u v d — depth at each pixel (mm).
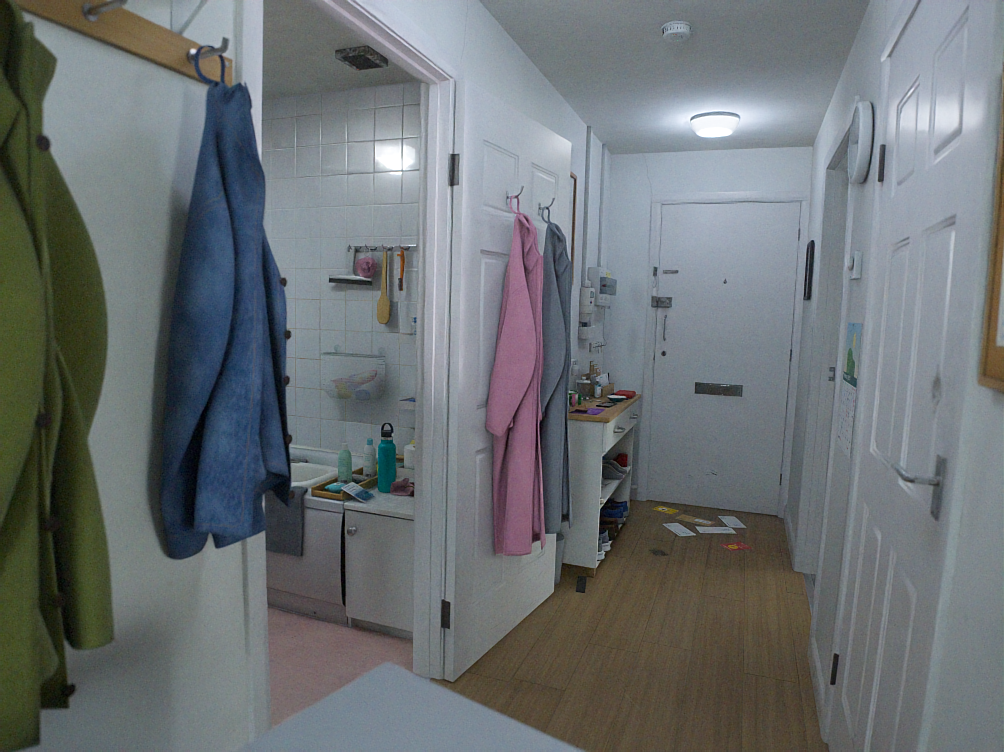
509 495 2255
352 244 3156
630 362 4349
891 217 1583
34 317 665
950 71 1141
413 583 2211
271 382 1079
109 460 976
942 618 975
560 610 2750
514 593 2552
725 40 2381
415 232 3027
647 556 3387
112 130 940
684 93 2997
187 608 1139
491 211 2183
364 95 3057
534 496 2301
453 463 2100
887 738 1251
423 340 2101
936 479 1064
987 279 912
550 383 2415
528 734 651
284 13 2255
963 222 1032
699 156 4066
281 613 2637
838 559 2010
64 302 813
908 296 1372
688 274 4161
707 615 2729
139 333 1013
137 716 1044
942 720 944
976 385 931
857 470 1800
